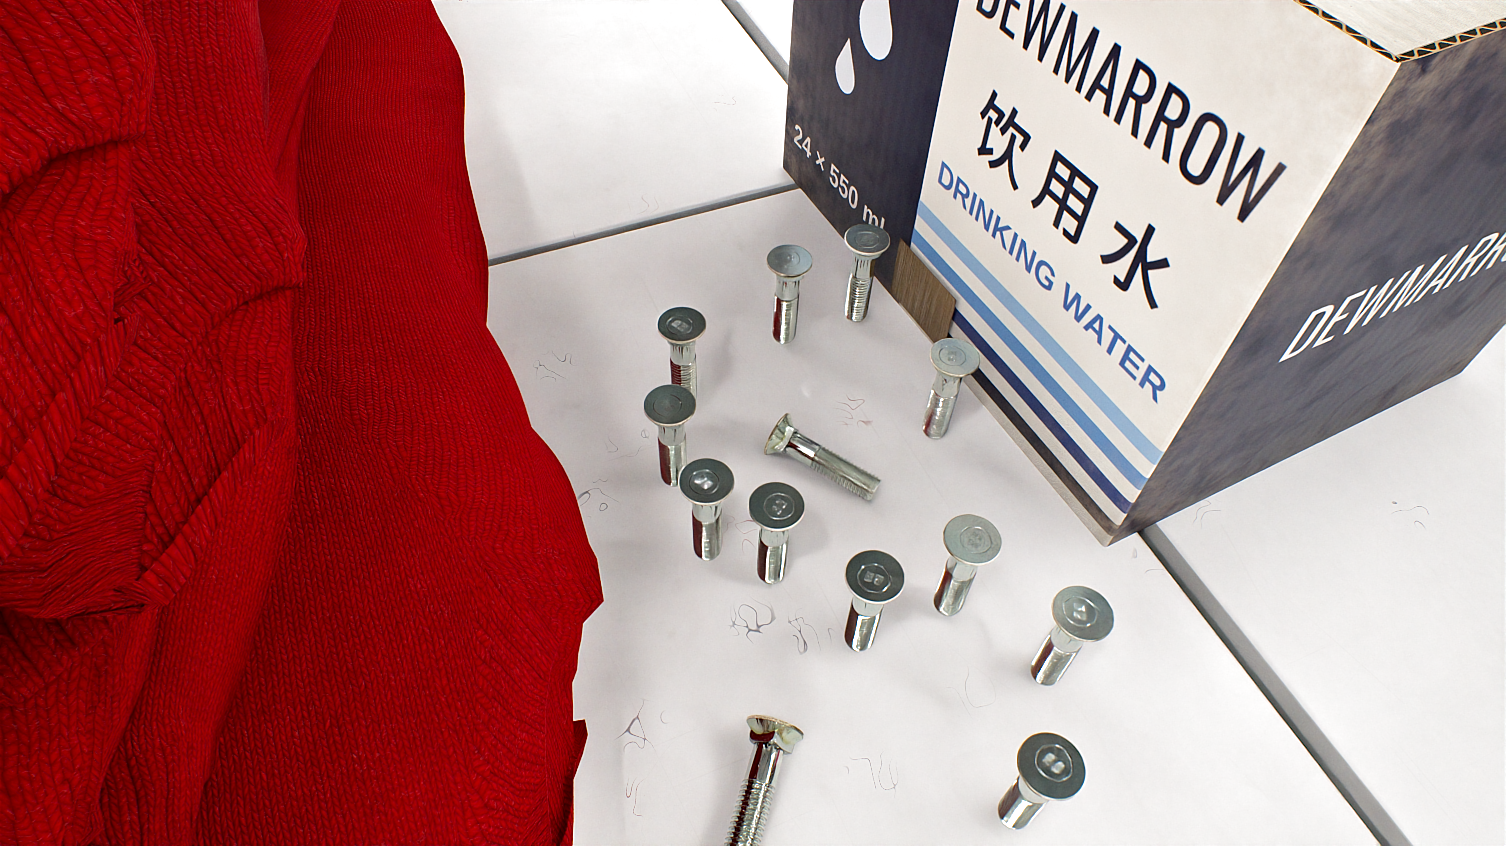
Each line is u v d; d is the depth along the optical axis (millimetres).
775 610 383
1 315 135
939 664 371
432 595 306
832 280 503
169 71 230
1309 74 250
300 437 340
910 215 452
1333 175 256
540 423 439
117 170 154
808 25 477
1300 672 372
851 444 436
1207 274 304
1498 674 374
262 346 201
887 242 446
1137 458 365
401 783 274
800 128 523
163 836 243
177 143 216
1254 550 407
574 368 461
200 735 263
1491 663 377
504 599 314
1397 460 439
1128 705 362
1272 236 278
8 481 125
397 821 268
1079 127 331
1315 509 420
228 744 276
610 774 341
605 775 341
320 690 285
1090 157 332
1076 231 352
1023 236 381
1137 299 336
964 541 346
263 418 195
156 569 170
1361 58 237
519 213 530
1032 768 296
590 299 490
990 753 350
